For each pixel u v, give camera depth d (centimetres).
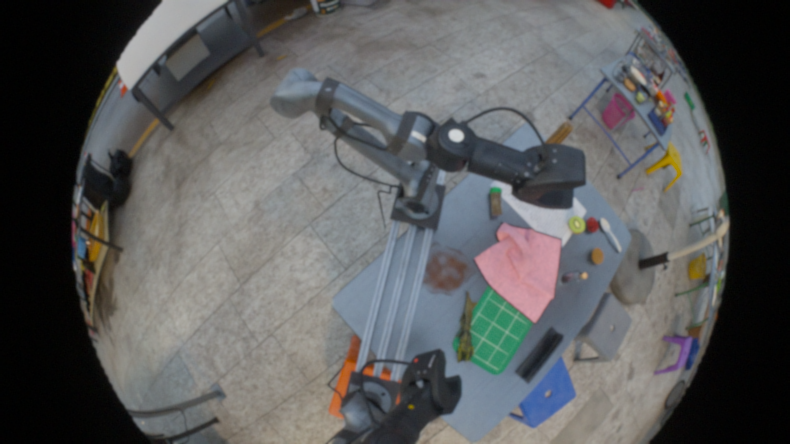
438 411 35.7
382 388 57.6
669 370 79.8
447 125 40.3
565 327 64.4
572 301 66.4
